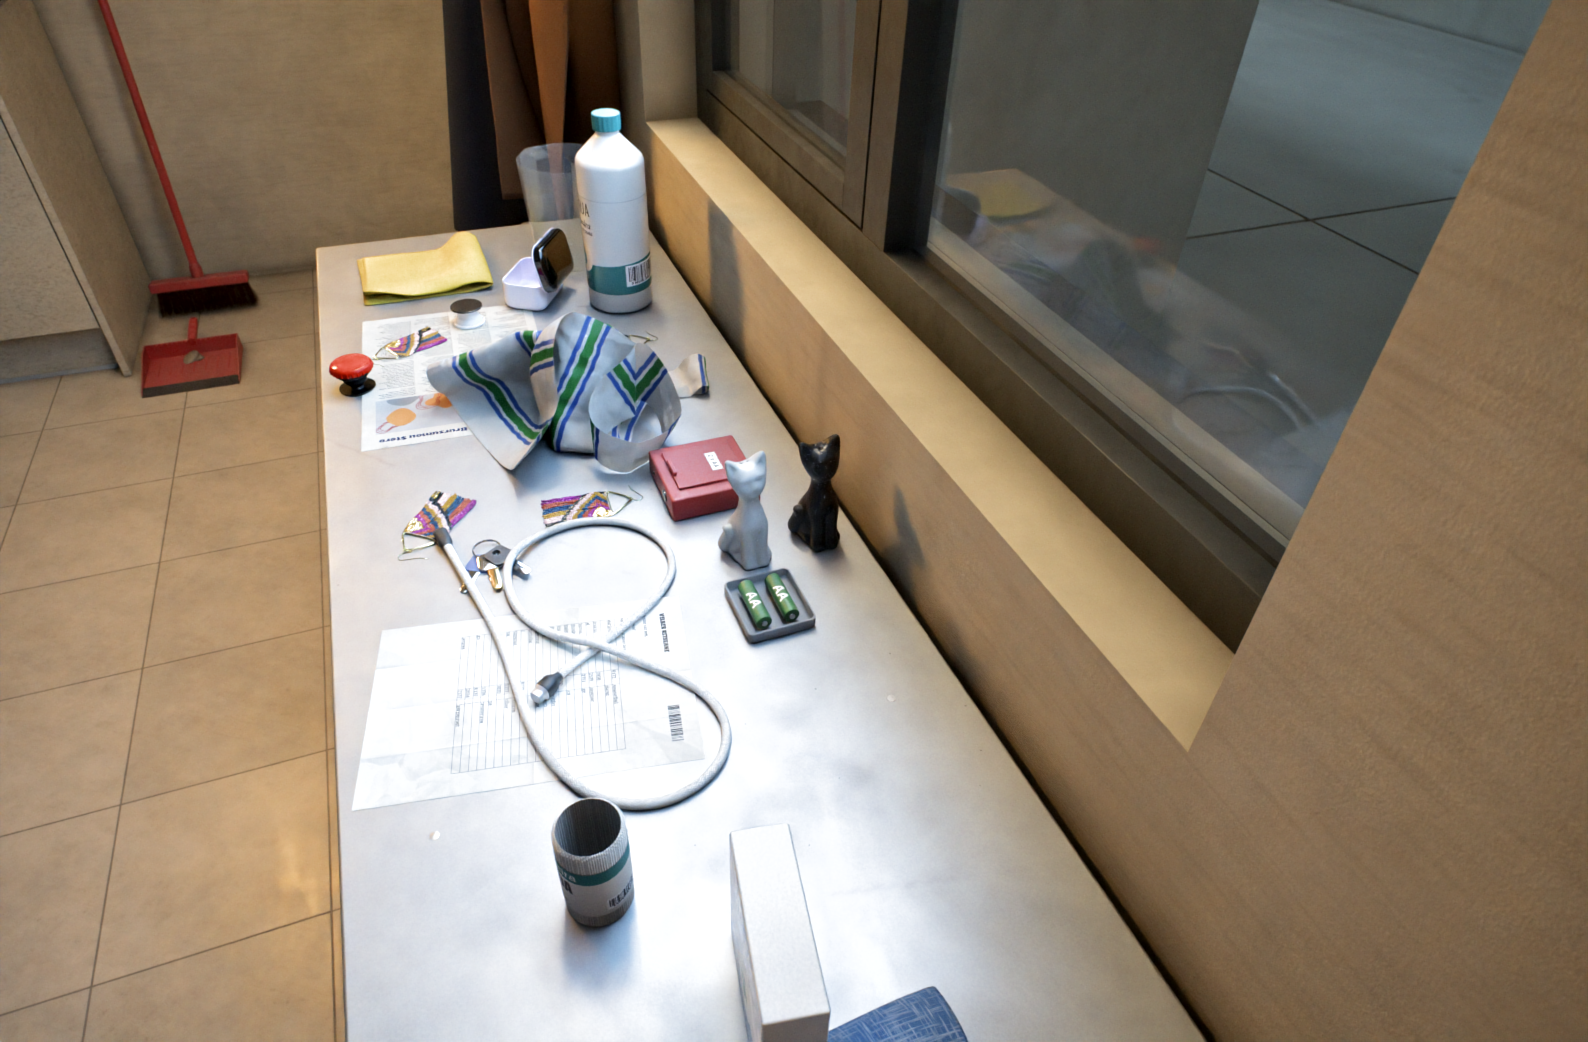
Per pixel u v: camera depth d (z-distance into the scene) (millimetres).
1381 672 412
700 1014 569
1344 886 457
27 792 1637
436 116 3090
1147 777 586
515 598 824
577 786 681
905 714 751
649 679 769
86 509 2220
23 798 1628
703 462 950
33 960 1419
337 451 994
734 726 736
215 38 2751
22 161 2287
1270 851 499
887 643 809
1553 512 333
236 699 1807
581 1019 565
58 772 1670
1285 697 467
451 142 1962
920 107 865
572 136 1516
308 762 1704
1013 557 680
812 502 870
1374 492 397
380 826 659
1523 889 373
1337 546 420
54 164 2441
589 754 711
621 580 858
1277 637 463
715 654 793
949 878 643
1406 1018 439
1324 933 476
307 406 2584
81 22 2619
